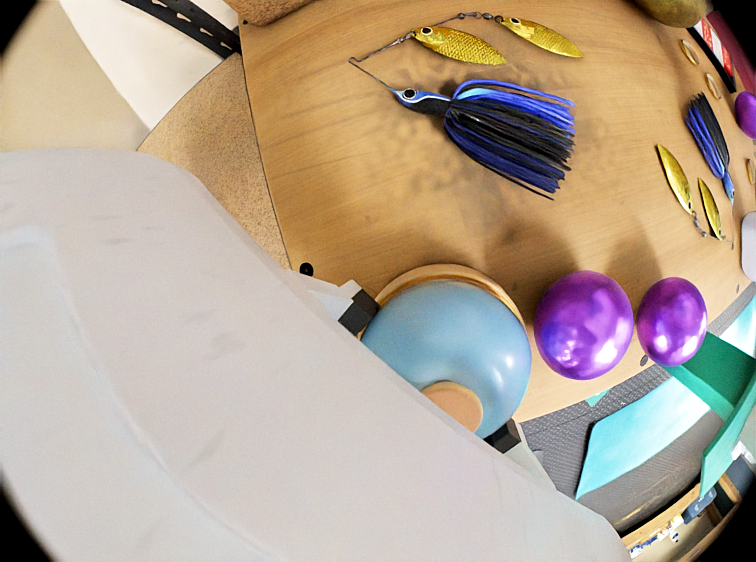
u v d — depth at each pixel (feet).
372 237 0.365
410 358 0.231
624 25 0.167
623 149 0.247
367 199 0.358
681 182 0.203
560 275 0.312
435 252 0.349
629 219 0.265
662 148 0.210
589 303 0.206
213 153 0.772
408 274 0.338
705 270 0.214
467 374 0.223
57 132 0.433
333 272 0.388
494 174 0.310
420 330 0.233
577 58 0.233
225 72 0.708
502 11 0.246
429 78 0.305
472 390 0.227
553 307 0.243
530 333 0.335
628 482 2.040
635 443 1.958
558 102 0.265
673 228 0.236
